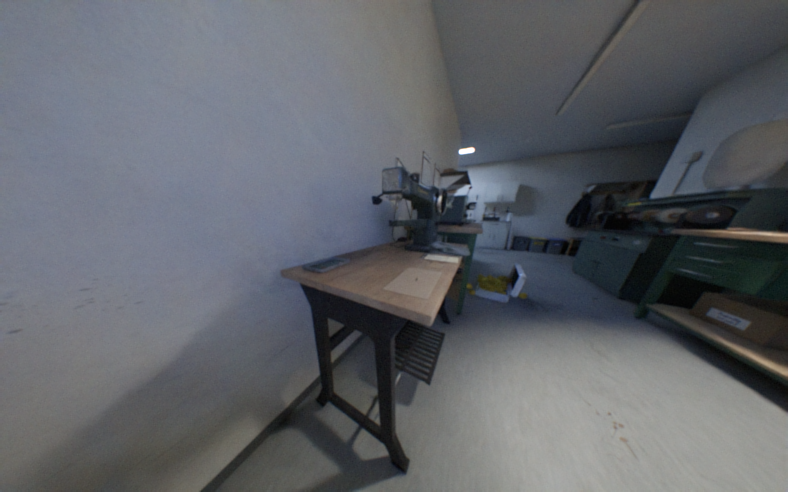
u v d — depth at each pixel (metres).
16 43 0.179
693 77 1.454
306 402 0.624
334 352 0.748
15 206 0.191
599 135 2.473
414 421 0.572
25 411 0.214
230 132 0.335
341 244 0.669
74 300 0.229
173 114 0.273
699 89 1.584
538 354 0.865
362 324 0.366
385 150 0.826
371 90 0.667
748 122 1.273
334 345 0.535
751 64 1.317
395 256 0.624
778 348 0.759
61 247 0.216
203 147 0.307
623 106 1.838
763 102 1.219
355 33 0.554
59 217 0.212
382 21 0.654
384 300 0.294
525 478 0.451
